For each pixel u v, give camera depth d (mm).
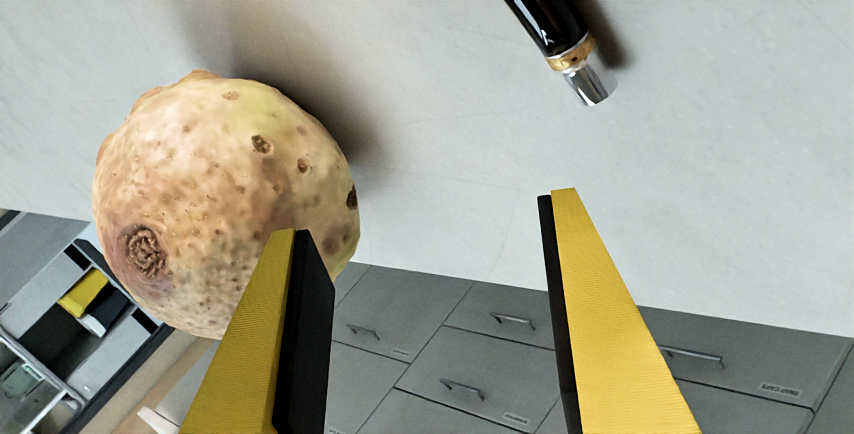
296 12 343
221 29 396
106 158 379
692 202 278
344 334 2790
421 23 297
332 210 369
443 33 293
